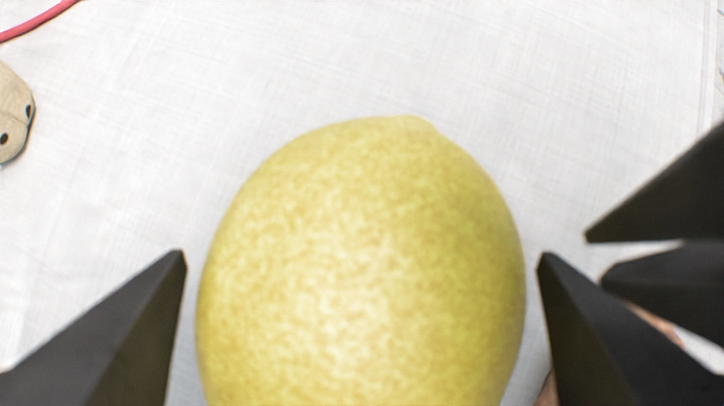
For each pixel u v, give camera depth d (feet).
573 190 0.625
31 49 0.650
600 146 0.637
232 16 0.660
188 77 0.642
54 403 0.167
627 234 0.202
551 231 0.615
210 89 0.639
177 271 0.298
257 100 0.637
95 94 0.636
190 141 0.625
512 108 0.643
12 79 0.542
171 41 0.652
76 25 0.657
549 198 0.622
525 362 0.584
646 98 0.653
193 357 0.577
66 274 0.589
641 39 0.671
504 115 0.641
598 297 0.259
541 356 0.586
